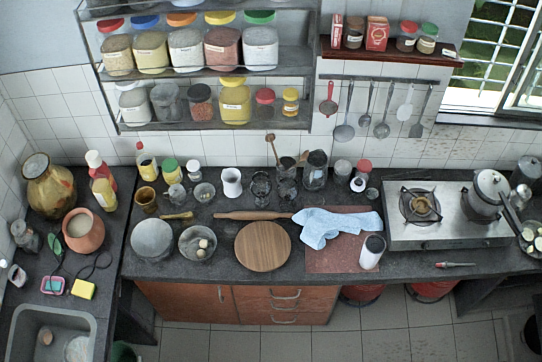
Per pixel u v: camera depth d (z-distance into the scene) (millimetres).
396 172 2096
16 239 1679
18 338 1579
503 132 1867
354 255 1835
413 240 1782
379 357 2344
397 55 1395
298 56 1473
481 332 2402
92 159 1766
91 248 1736
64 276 1728
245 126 1642
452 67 1567
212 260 1820
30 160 1724
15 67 1534
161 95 1556
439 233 1797
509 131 1859
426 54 1425
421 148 1984
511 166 2086
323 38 1458
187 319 2337
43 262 1762
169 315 2290
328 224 1893
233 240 1877
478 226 1815
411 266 1804
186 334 2422
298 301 2032
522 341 2178
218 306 2123
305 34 1480
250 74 1416
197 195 1998
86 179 2036
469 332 2408
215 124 1648
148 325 2385
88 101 1722
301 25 1448
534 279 2148
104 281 1725
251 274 1785
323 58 1413
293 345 2396
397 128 1874
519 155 2007
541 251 1811
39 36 1419
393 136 1919
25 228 1673
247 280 1772
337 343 2401
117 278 1759
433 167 2105
